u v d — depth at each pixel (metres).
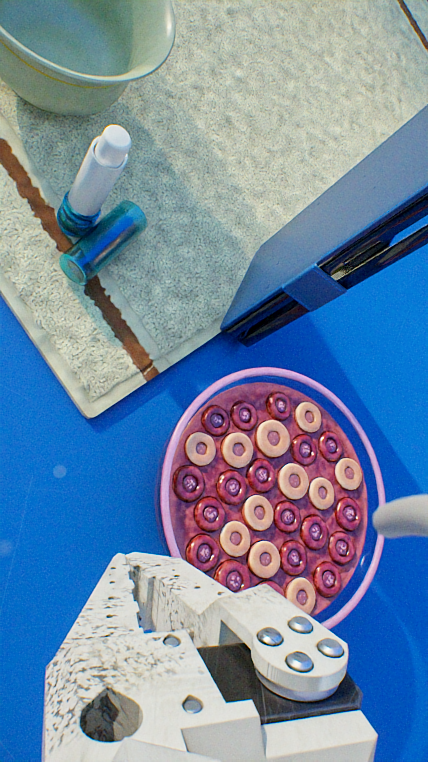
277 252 0.310
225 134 0.368
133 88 0.340
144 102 0.342
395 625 0.343
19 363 0.271
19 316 0.273
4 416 0.262
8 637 0.241
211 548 0.235
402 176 0.217
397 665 0.336
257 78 0.396
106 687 0.114
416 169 0.209
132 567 0.182
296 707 0.119
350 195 0.258
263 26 0.413
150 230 0.321
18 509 0.255
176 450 0.239
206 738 0.105
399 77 0.483
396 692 0.331
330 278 0.249
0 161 0.287
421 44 0.513
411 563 0.361
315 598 0.255
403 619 0.347
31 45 0.299
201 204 0.344
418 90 0.492
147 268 0.314
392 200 0.212
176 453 0.239
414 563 0.362
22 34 0.298
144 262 0.314
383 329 0.402
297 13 0.436
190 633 0.154
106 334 0.293
